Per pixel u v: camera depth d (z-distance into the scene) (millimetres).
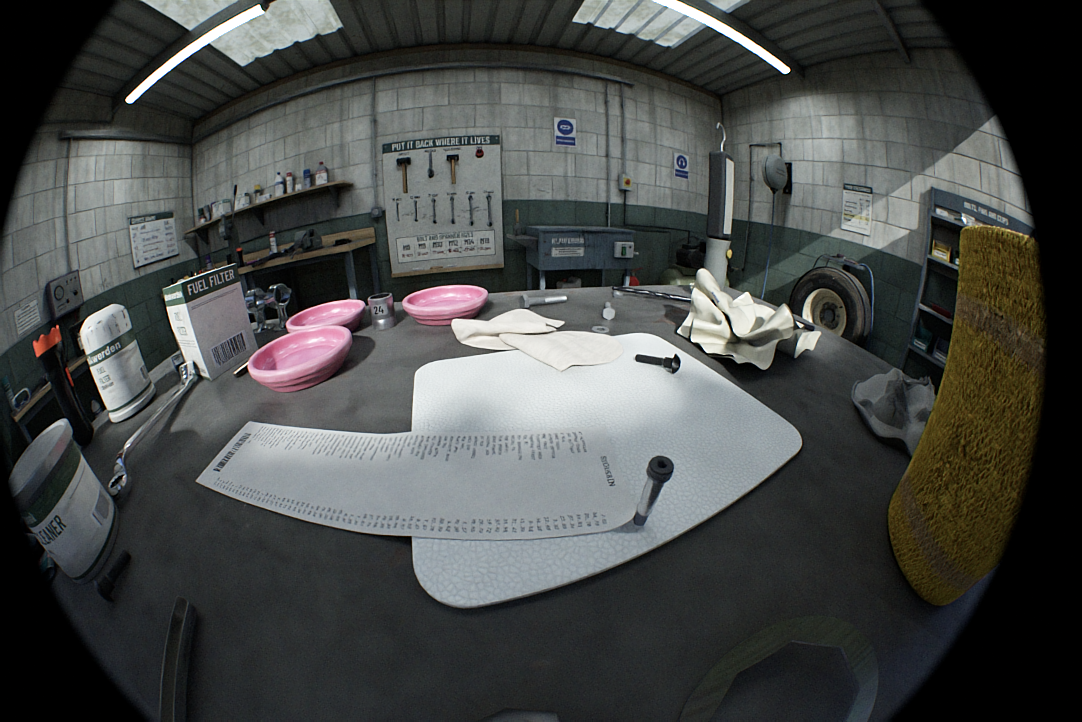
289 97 1584
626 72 2083
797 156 1642
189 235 1725
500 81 2003
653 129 2370
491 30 1649
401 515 131
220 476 130
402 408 225
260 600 71
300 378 229
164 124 904
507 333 324
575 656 71
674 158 2518
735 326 286
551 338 303
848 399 184
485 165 2291
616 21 1441
